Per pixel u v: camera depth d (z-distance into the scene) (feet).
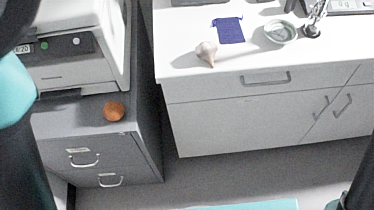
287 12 2.730
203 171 4.951
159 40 2.686
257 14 2.763
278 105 3.328
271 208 2.062
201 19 2.778
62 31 2.217
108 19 2.408
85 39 2.231
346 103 3.440
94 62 2.580
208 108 3.253
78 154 3.373
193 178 4.905
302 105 3.382
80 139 2.973
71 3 2.129
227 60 2.519
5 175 0.684
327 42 2.542
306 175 4.763
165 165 5.053
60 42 2.236
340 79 2.904
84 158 3.514
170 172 4.986
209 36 2.666
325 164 4.823
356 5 2.643
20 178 0.726
